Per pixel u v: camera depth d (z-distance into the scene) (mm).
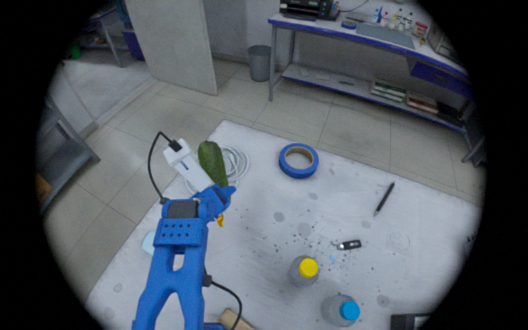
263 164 571
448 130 1794
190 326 149
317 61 2083
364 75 1977
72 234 1157
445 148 1642
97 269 1042
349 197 508
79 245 1118
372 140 1683
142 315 152
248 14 1983
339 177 545
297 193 515
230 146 596
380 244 434
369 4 1487
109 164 1515
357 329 335
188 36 1619
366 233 450
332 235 449
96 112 1932
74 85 2330
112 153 1585
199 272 183
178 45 1738
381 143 1663
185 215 214
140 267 401
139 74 2380
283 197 508
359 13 1531
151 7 1527
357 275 396
